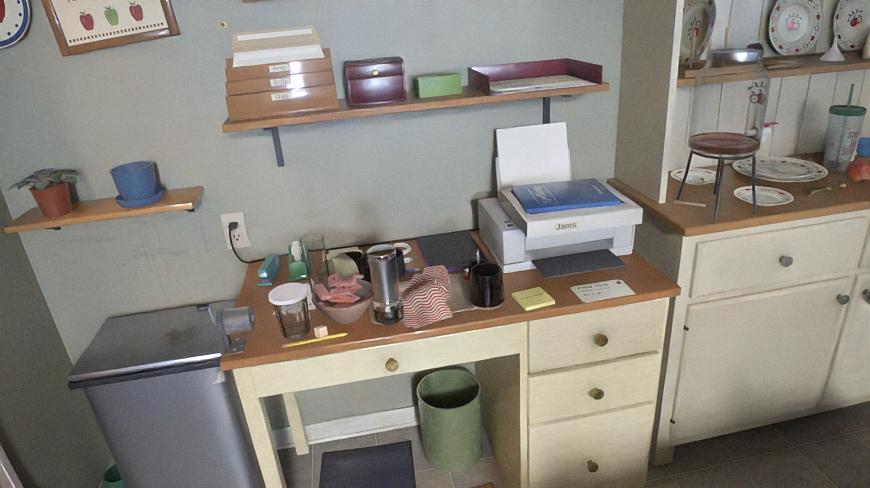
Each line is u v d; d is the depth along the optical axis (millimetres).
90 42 1362
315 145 1585
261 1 1413
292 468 1884
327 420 1973
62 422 1613
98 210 1436
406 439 1973
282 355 1212
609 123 1719
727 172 1756
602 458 1533
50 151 1462
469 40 1545
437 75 1466
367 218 1702
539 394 1397
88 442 1741
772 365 1654
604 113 1703
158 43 1408
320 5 1442
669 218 1458
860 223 1497
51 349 1614
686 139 1773
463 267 1511
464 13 1514
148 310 1693
